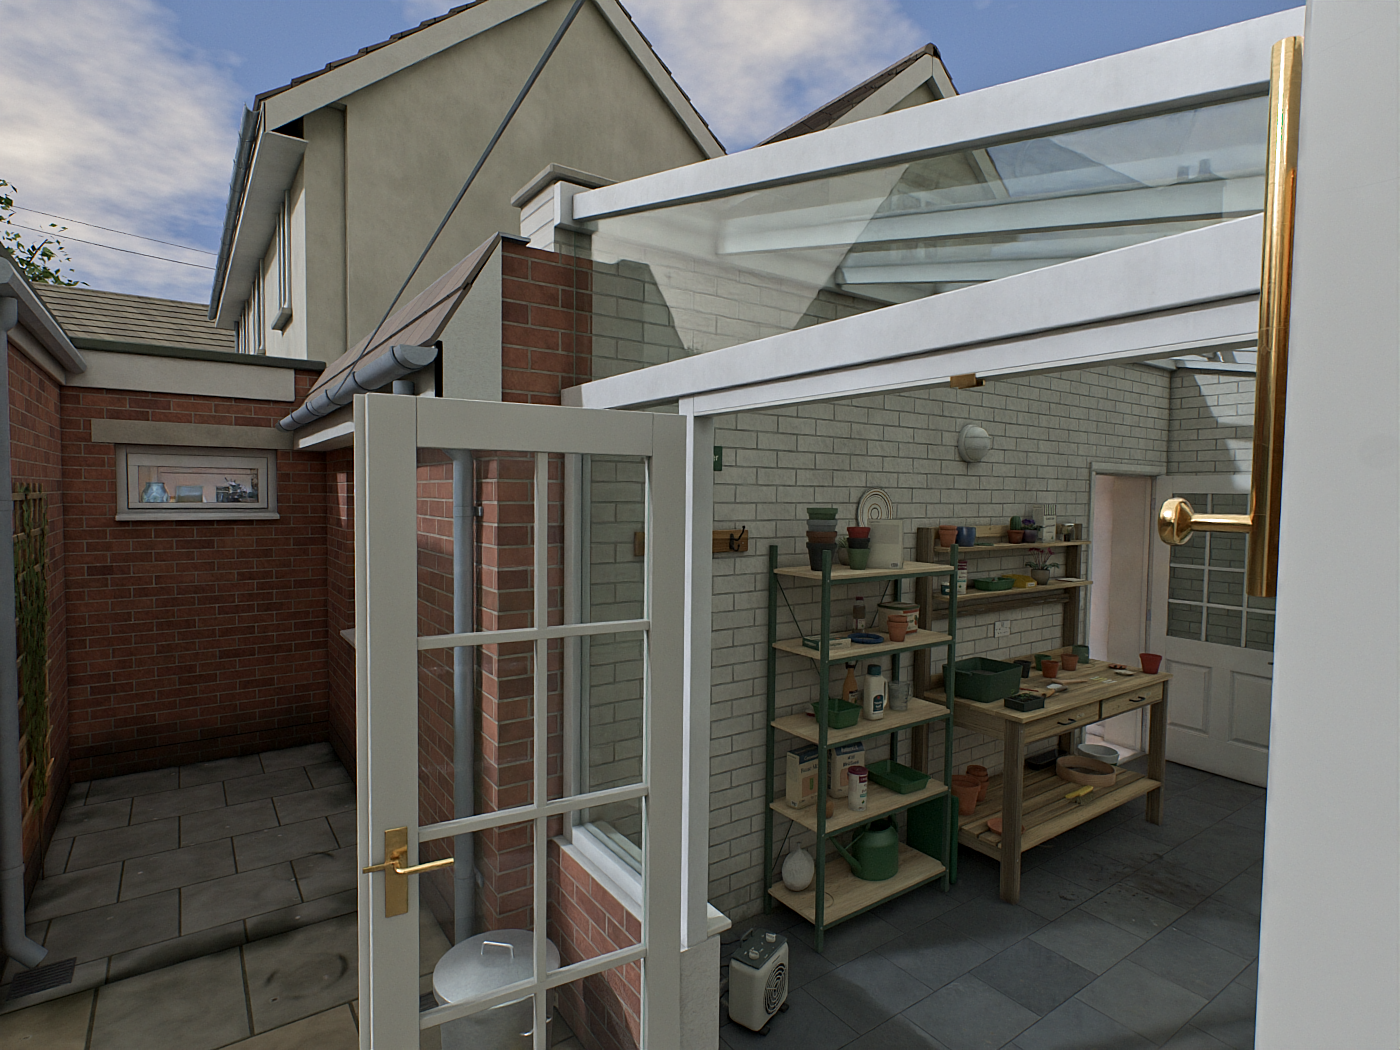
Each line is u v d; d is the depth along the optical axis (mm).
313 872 3527
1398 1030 238
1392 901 239
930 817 3572
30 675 3334
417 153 6296
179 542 4803
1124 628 5427
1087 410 4620
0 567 2607
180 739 4854
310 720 5293
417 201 6314
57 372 4132
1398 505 236
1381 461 239
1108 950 2994
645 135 7560
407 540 1551
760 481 3116
